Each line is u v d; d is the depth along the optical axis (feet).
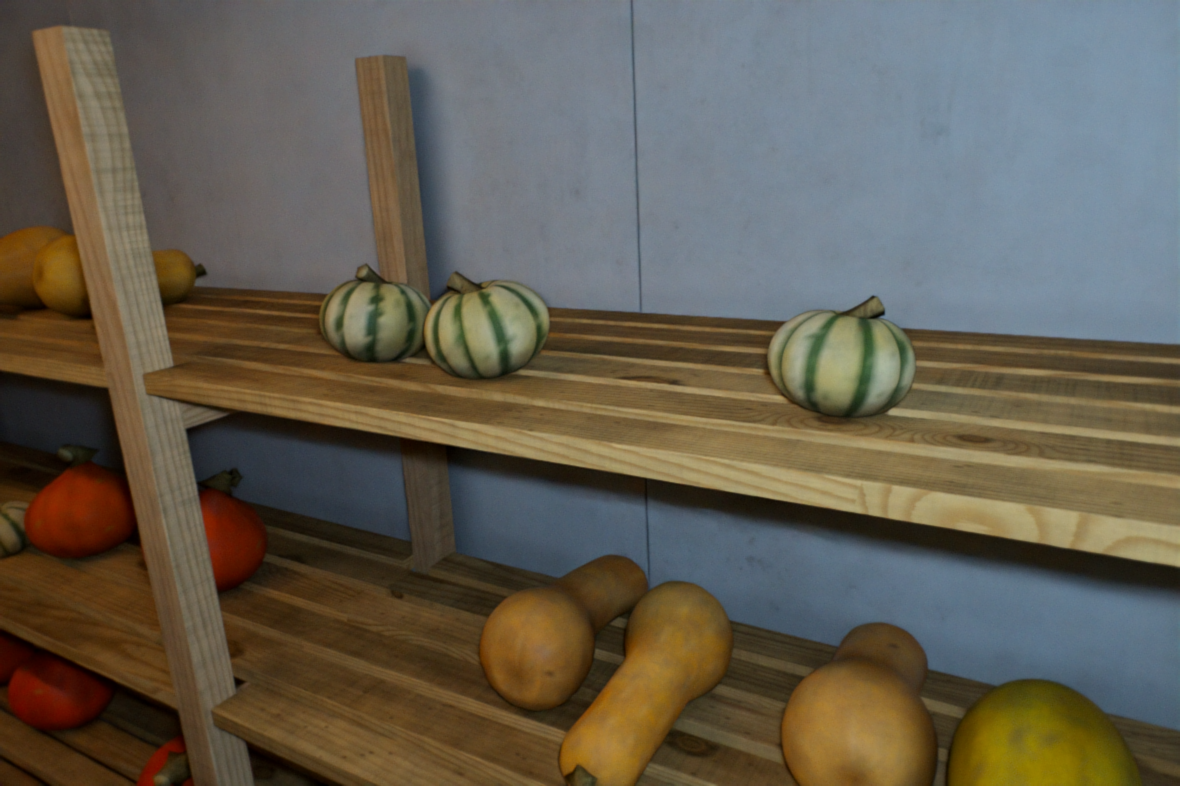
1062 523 1.437
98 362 2.912
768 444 1.809
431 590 3.835
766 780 2.597
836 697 2.327
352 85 3.885
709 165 3.132
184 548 2.918
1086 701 2.251
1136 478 1.575
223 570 3.781
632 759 2.472
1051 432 1.790
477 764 2.764
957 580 3.080
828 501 1.641
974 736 2.202
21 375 6.168
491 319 2.320
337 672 3.257
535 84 3.407
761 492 1.709
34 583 4.092
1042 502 1.464
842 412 1.898
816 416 1.968
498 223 3.680
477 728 2.900
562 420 2.038
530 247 3.630
